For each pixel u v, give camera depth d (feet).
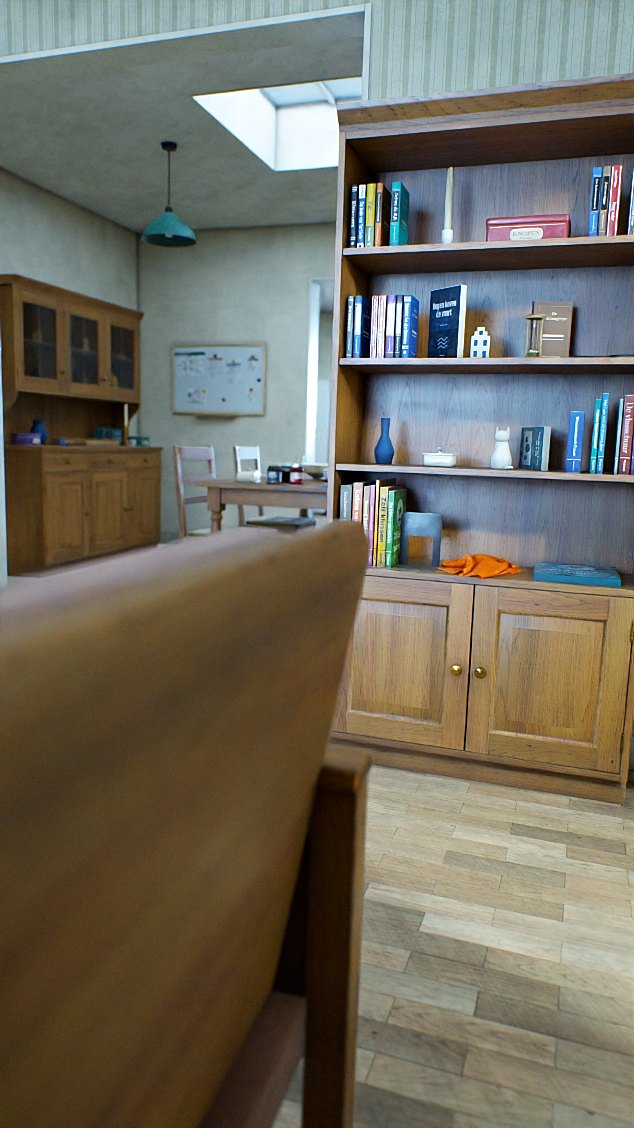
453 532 8.416
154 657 1.395
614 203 6.772
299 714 2.572
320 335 36.288
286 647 2.208
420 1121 3.868
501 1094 4.044
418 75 7.982
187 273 22.762
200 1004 2.304
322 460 34.807
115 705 1.288
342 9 8.113
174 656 1.469
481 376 8.108
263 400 22.483
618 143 7.169
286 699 2.358
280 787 2.578
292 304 21.904
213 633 1.633
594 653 7.210
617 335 7.655
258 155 16.422
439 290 7.471
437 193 8.003
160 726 1.490
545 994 4.795
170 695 1.498
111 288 22.075
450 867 6.204
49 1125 1.468
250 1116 2.774
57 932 1.297
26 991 1.245
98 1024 1.575
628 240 6.680
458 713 7.671
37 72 9.648
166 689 1.472
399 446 8.474
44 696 1.106
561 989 4.844
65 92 13.685
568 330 7.579
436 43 7.888
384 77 8.088
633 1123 3.897
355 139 7.269
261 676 2.046
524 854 6.438
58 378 18.726
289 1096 3.991
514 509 8.183
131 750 1.392
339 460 7.871
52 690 1.125
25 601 1.562
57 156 16.862
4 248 18.018
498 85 7.761
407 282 8.215
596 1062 4.275
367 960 5.059
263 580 1.951
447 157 7.651
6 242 18.064
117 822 1.414
